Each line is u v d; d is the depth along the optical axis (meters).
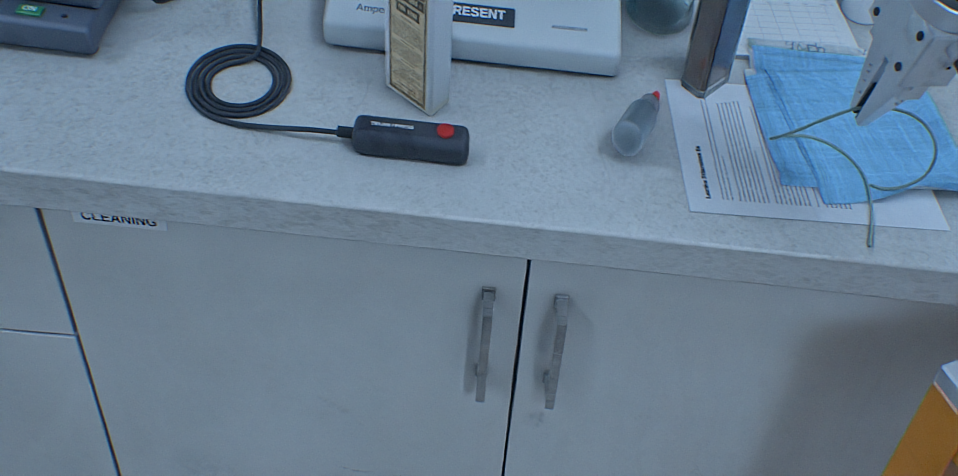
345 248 0.836
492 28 0.899
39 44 0.855
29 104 0.818
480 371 0.881
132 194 0.775
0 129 0.794
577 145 0.848
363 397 0.965
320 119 0.840
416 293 0.868
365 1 0.903
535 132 0.855
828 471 1.001
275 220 0.785
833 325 0.867
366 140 0.801
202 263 0.856
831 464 0.993
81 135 0.798
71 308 0.901
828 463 0.992
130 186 0.770
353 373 0.942
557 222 0.781
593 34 0.905
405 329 0.899
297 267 0.854
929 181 0.823
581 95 0.897
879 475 1.000
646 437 0.983
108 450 1.037
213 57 0.877
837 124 0.884
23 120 0.804
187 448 1.030
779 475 1.010
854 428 0.955
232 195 0.771
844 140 0.869
